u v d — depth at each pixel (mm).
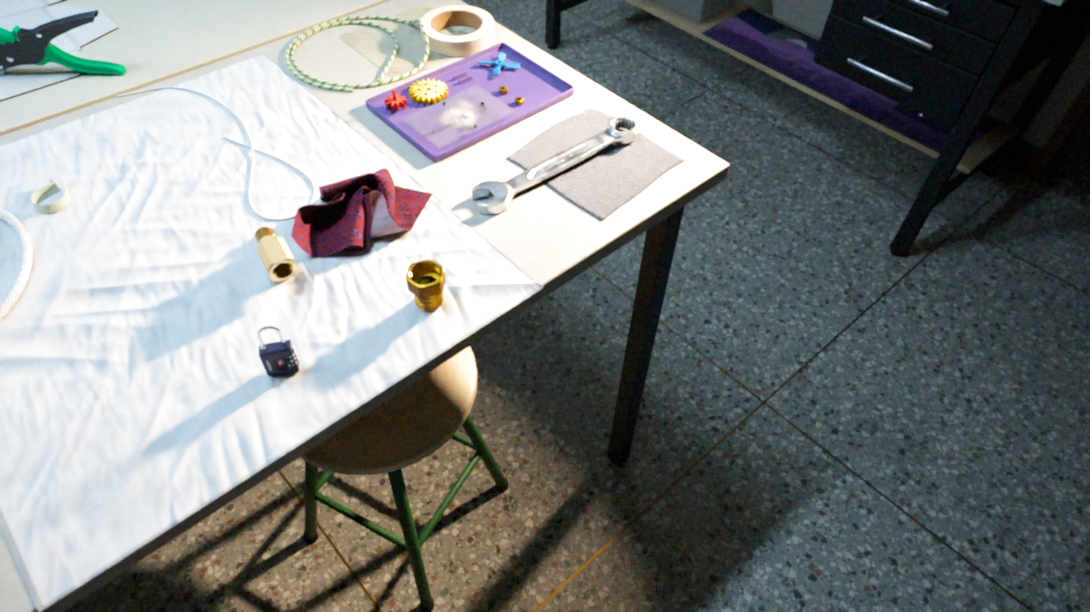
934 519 1462
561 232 853
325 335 742
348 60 1089
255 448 655
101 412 677
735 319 1796
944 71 1623
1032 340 1774
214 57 1084
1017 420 1622
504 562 1381
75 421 670
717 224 2025
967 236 2014
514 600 1336
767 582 1369
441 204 879
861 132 2326
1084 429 1611
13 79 1025
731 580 1370
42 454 647
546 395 1634
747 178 2161
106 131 957
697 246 1964
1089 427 1615
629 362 1265
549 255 827
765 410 1622
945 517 1465
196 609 1315
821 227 2026
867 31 1708
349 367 716
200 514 628
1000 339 1774
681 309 1813
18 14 1141
